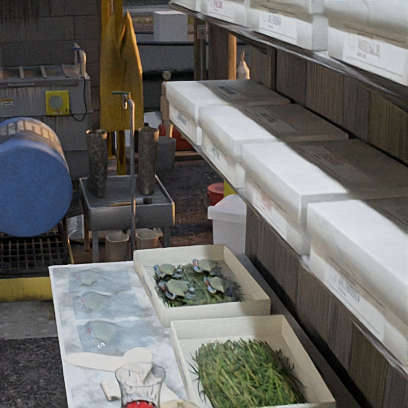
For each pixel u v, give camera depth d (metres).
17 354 3.751
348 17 1.046
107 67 6.031
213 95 2.120
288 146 1.574
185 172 6.651
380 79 0.980
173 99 2.263
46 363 3.660
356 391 1.711
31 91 6.196
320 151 1.526
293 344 1.873
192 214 5.620
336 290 1.140
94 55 7.017
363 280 1.036
